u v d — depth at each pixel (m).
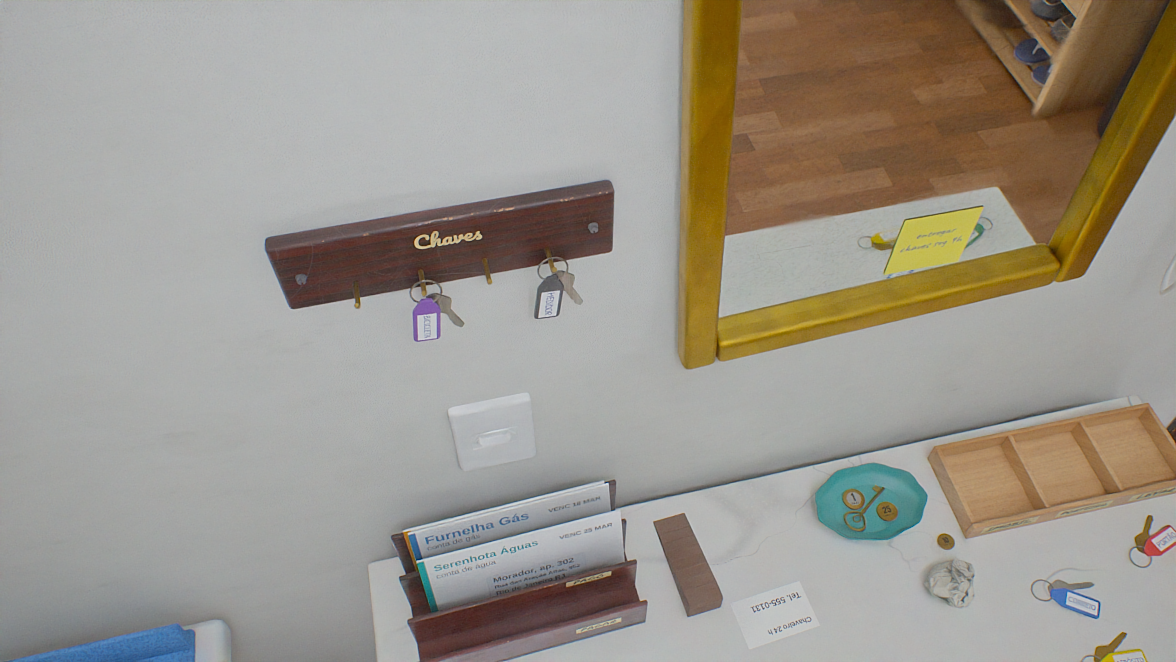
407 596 1.052
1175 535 1.137
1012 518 1.120
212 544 1.048
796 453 1.215
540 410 0.987
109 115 0.592
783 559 1.123
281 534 1.066
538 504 1.043
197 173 0.643
